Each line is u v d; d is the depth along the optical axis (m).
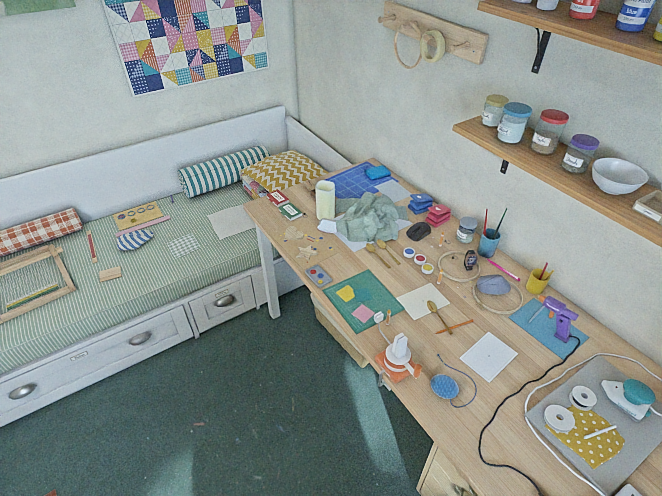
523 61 1.255
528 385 1.204
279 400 1.952
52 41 1.741
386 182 1.934
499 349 1.288
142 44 1.912
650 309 1.216
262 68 2.292
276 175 2.136
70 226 2.060
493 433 1.103
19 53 1.704
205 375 2.042
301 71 2.378
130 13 1.820
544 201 1.375
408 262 1.562
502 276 1.417
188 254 2.018
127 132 2.110
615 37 0.885
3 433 1.832
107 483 1.690
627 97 1.061
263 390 1.987
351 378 2.036
